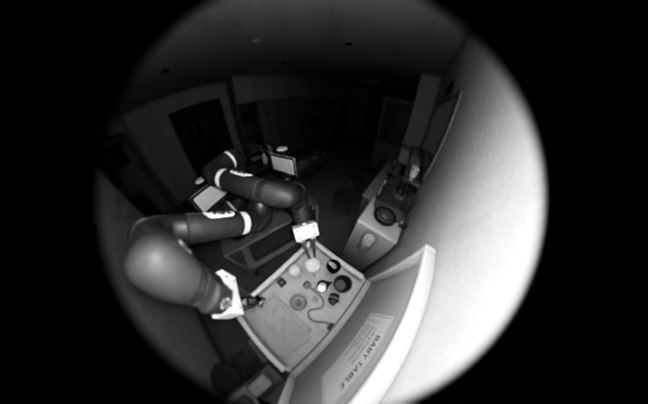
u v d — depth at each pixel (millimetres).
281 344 343
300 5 264
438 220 338
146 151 1008
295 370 261
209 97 1606
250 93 1946
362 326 314
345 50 960
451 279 143
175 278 76
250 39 560
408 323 139
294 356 302
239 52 740
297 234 494
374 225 747
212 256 1335
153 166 1230
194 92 1299
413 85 1764
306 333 400
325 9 306
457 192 271
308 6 277
